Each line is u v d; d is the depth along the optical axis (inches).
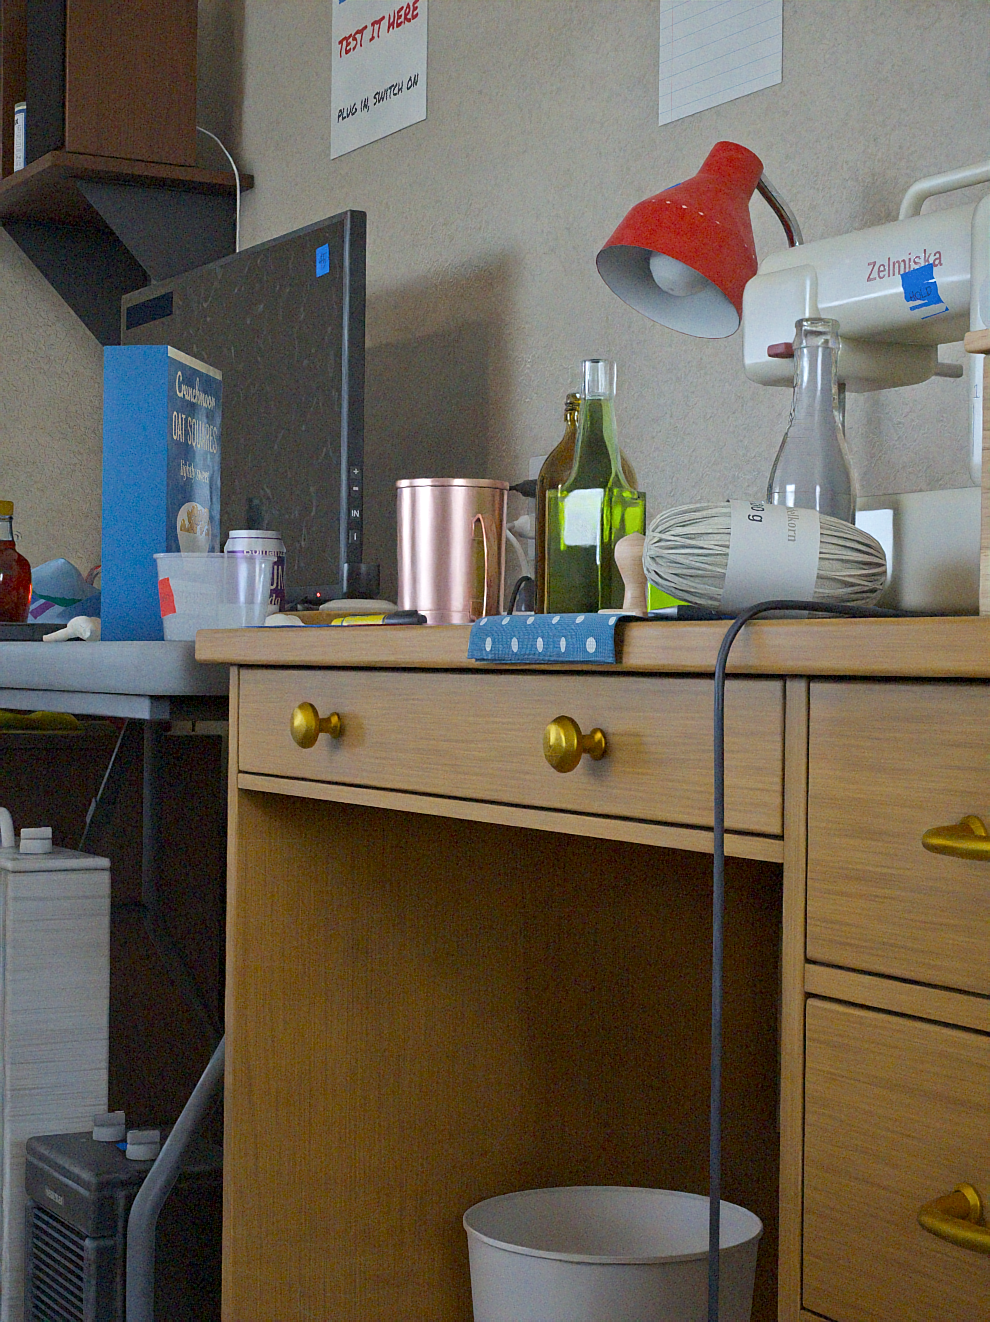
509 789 59.14
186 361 88.26
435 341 113.19
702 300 81.30
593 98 100.43
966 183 60.92
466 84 110.65
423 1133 78.15
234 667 75.10
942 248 58.59
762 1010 84.61
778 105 88.53
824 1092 47.51
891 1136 45.61
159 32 130.74
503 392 107.17
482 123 109.21
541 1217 78.39
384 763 65.44
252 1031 75.20
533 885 80.07
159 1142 90.45
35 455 150.46
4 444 149.49
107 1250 84.88
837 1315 47.06
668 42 95.21
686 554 52.23
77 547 151.83
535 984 80.14
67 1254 87.16
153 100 130.60
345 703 67.73
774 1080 84.88
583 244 101.04
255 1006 75.24
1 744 124.21
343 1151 76.76
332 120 123.72
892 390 82.35
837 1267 47.07
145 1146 87.12
